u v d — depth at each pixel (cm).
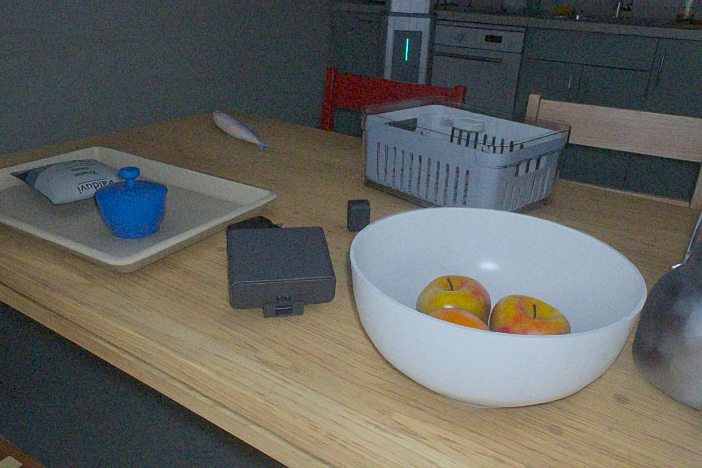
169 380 66.9
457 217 64.4
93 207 89.3
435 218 63.9
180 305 65.5
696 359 51.3
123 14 245.6
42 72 224.3
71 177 89.9
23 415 156.1
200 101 291.3
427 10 248.2
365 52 353.8
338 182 105.5
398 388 54.1
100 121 249.3
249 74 314.3
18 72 217.2
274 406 51.3
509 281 64.2
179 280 70.6
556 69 296.6
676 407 53.4
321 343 60.0
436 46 326.6
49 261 73.7
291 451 58.3
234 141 126.9
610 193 106.1
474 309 56.1
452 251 65.3
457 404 52.4
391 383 54.7
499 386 44.3
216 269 73.6
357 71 360.9
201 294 67.9
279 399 52.0
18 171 96.4
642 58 274.3
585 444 48.6
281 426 51.4
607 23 275.5
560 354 42.7
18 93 219.1
